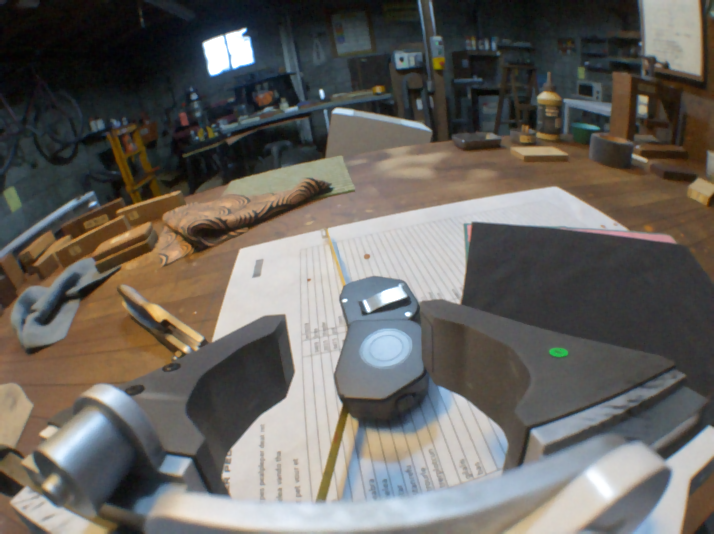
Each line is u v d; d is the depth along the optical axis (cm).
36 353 23.6
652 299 17.2
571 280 21.3
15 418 15.0
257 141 423.1
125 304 27.0
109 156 281.9
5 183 129.0
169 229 46.8
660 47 41.8
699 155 45.5
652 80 41.6
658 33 39.8
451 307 10.2
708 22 22.6
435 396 16.2
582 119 298.6
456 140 59.9
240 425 7.6
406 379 14.5
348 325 19.0
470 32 360.4
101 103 257.1
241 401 7.9
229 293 28.1
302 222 38.9
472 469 12.1
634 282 19.2
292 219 40.4
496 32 360.1
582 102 163.3
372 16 339.3
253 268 31.2
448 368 9.2
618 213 29.3
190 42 317.8
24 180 151.3
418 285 24.7
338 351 20.3
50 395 18.1
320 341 21.3
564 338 6.3
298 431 15.5
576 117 339.8
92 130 237.1
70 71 191.1
